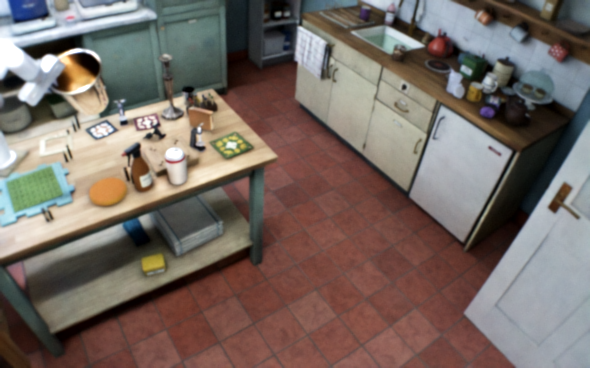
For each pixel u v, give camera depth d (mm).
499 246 2644
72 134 1845
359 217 2751
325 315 2172
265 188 2891
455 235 2578
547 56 2245
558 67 2212
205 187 1693
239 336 2039
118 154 1762
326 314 2177
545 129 2123
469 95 2264
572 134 2282
